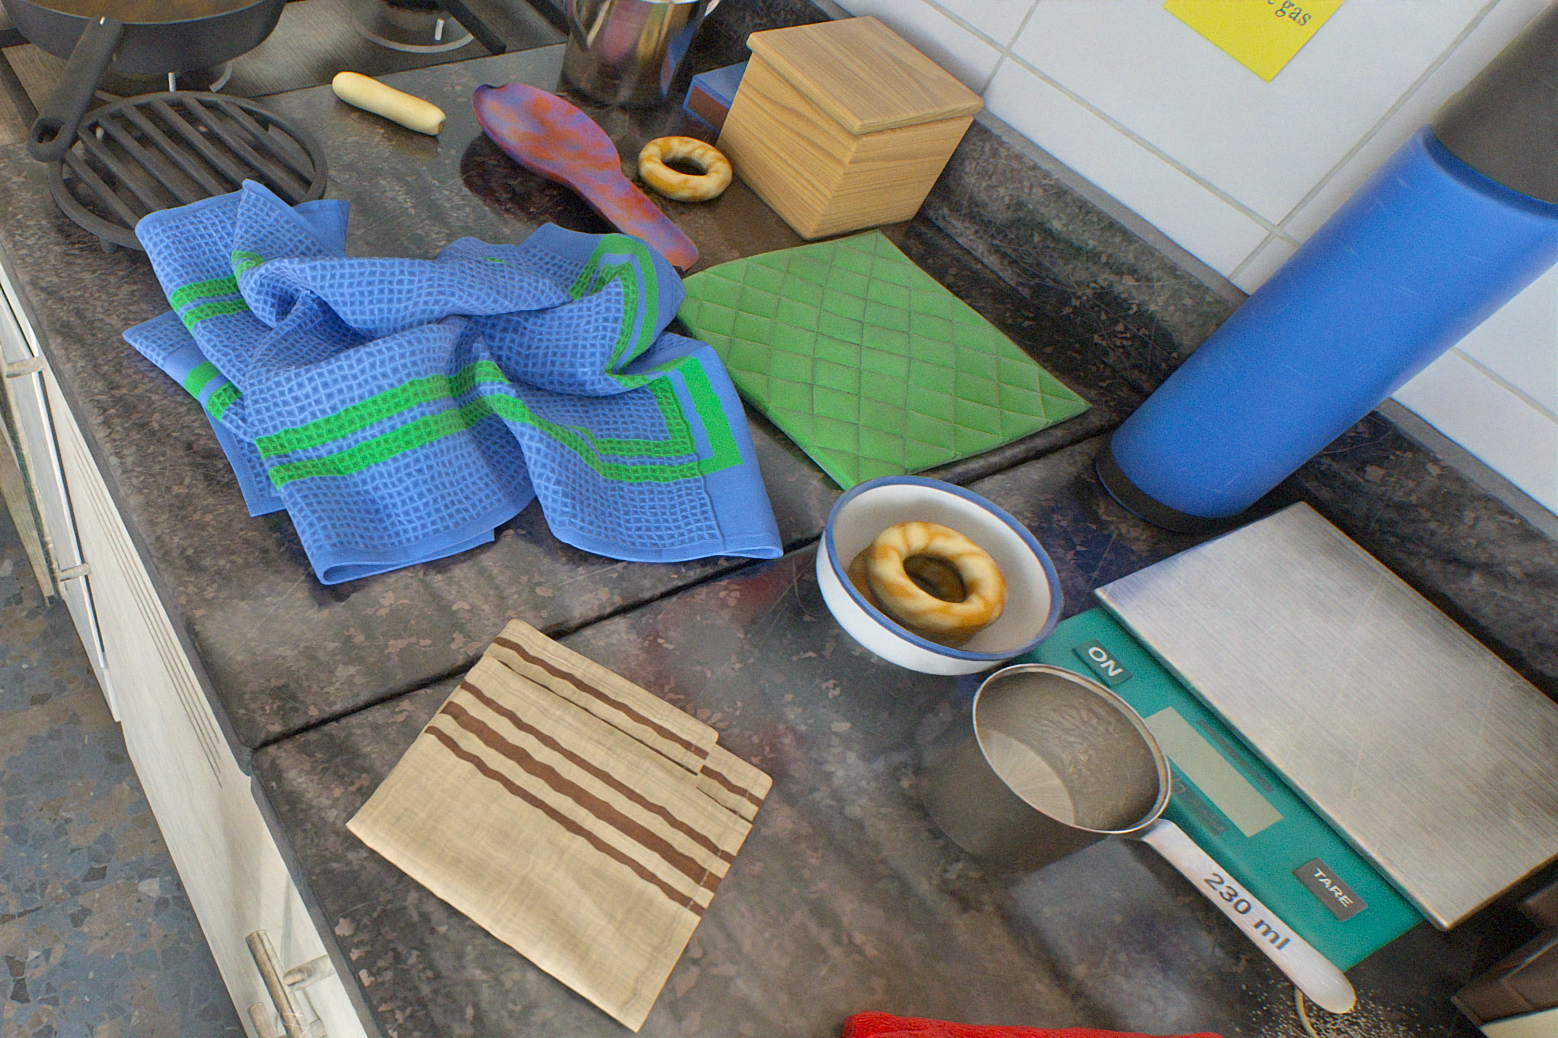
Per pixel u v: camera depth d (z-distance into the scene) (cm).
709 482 53.6
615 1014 39.0
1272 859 42.4
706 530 51.9
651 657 48.6
